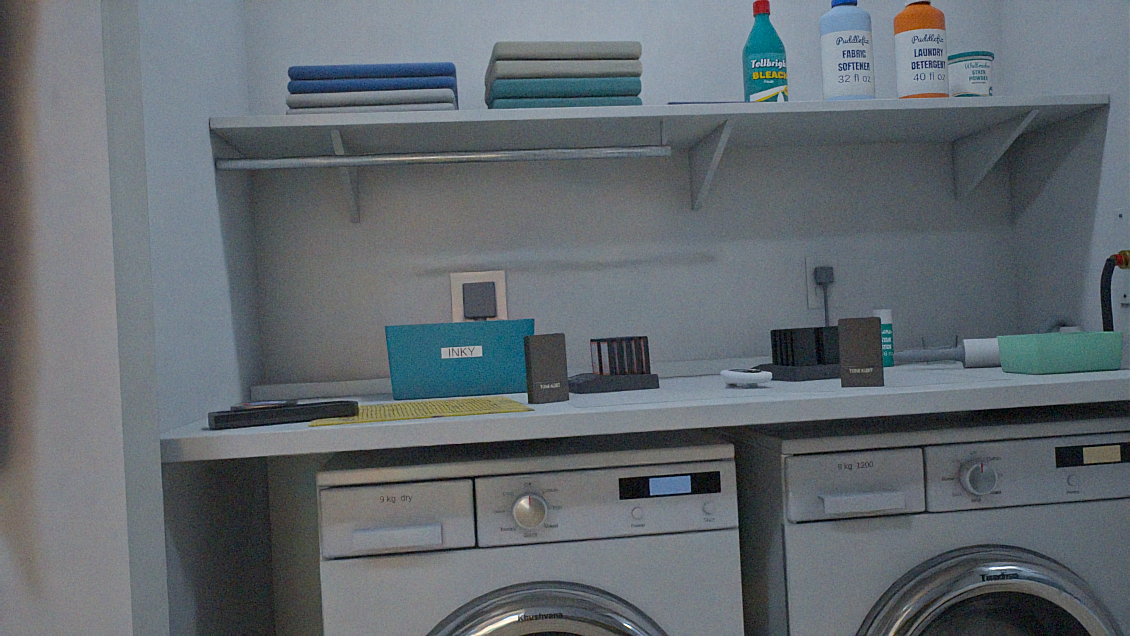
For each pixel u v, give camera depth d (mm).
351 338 1970
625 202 2036
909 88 1823
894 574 1413
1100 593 1449
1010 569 1385
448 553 1340
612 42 1760
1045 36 1980
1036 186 2037
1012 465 1431
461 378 1652
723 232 2060
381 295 1977
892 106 1748
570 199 2023
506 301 2002
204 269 1538
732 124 1772
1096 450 1445
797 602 1396
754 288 2066
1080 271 1908
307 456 1958
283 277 1955
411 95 1687
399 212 1983
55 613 982
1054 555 1441
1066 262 1950
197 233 1507
